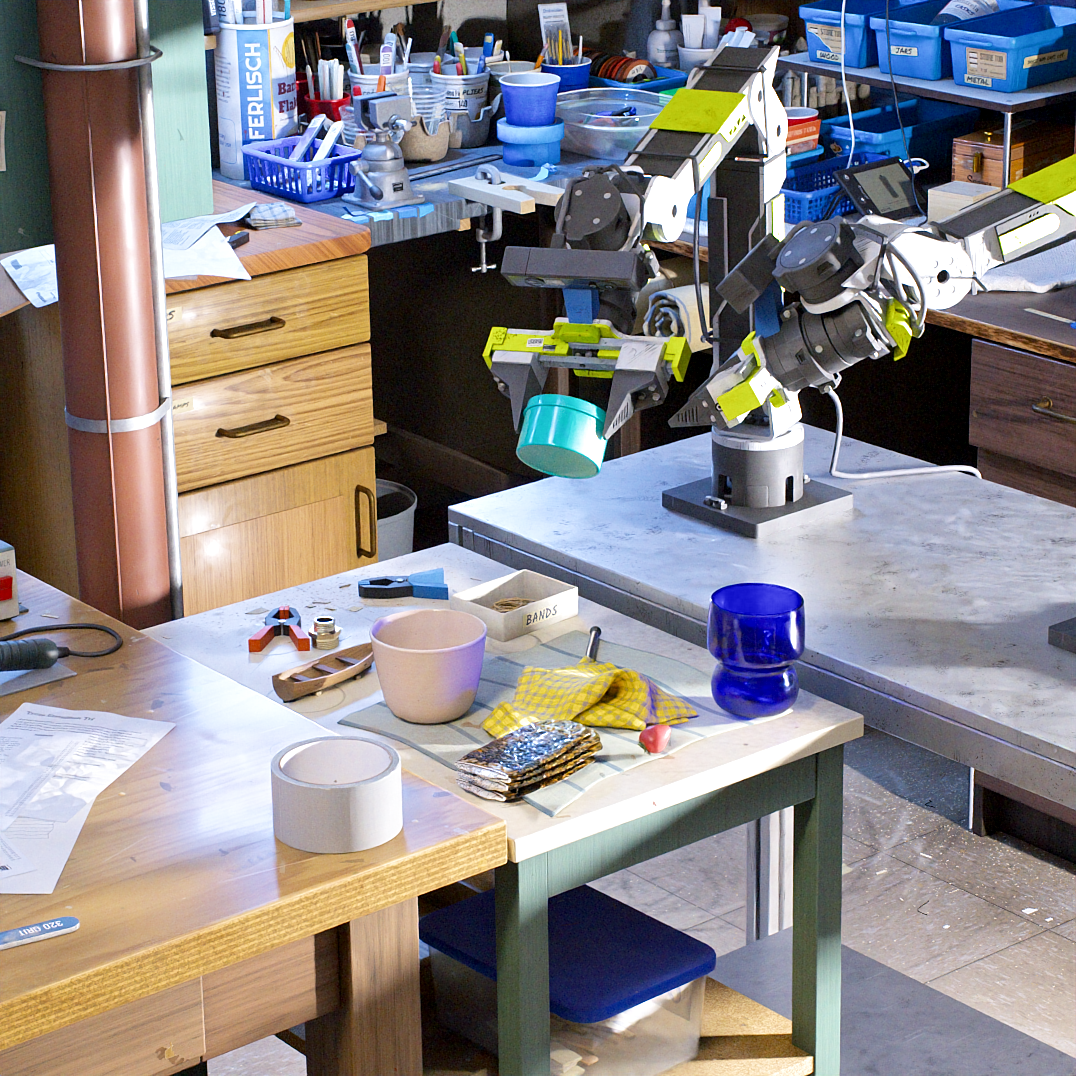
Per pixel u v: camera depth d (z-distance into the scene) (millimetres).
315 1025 2504
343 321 4341
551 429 2670
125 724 2659
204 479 4257
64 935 2289
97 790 2529
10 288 4143
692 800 2612
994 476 4101
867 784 4476
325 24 5281
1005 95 4536
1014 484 4075
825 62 4792
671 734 2665
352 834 2406
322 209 4473
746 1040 2823
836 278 2541
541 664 2824
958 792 4445
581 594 3056
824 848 2731
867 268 2540
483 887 3128
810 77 5093
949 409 4766
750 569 3002
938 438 4767
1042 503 3169
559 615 2925
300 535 4385
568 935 2799
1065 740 2599
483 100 4828
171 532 3075
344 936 2438
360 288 4345
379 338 5521
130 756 2594
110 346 2939
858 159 4720
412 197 4498
